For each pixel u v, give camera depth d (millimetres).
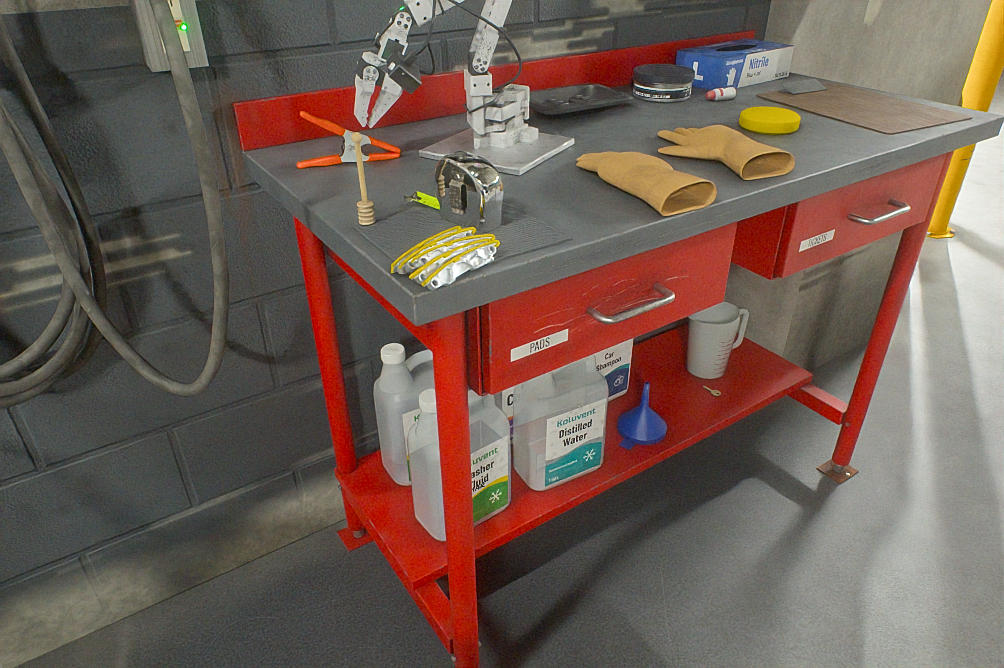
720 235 1013
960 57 1830
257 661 1332
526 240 825
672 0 1507
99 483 1257
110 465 1253
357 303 1395
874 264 2068
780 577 1490
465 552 1019
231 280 1229
